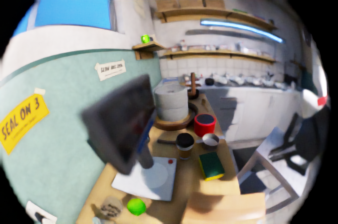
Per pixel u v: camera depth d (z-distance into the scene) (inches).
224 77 50.82
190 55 50.20
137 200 8.42
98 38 12.98
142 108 7.42
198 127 17.71
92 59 12.80
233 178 9.82
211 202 5.72
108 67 16.86
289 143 3.01
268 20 20.15
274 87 30.76
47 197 3.12
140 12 27.69
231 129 44.45
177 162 14.47
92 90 13.63
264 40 30.91
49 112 6.63
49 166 5.46
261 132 41.13
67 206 5.14
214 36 41.60
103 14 14.65
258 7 17.86
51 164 5.82
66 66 8.45
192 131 20.15
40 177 3.62
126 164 4.90
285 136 3.51
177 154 15.84
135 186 10.79
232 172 10.65
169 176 11.72
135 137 6.18
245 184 21.99
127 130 5.34
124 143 4.96
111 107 4.14
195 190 10.03
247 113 38.14
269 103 32.18
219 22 26.79
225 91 36.00
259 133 41.78
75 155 9.73
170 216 7.51
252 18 23.00
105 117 3.75
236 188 8.41
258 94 32.25
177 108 21.05
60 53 6.99
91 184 10.95
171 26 43.53
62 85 8.35
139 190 10.26
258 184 19.24
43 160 4.90
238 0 21.92
